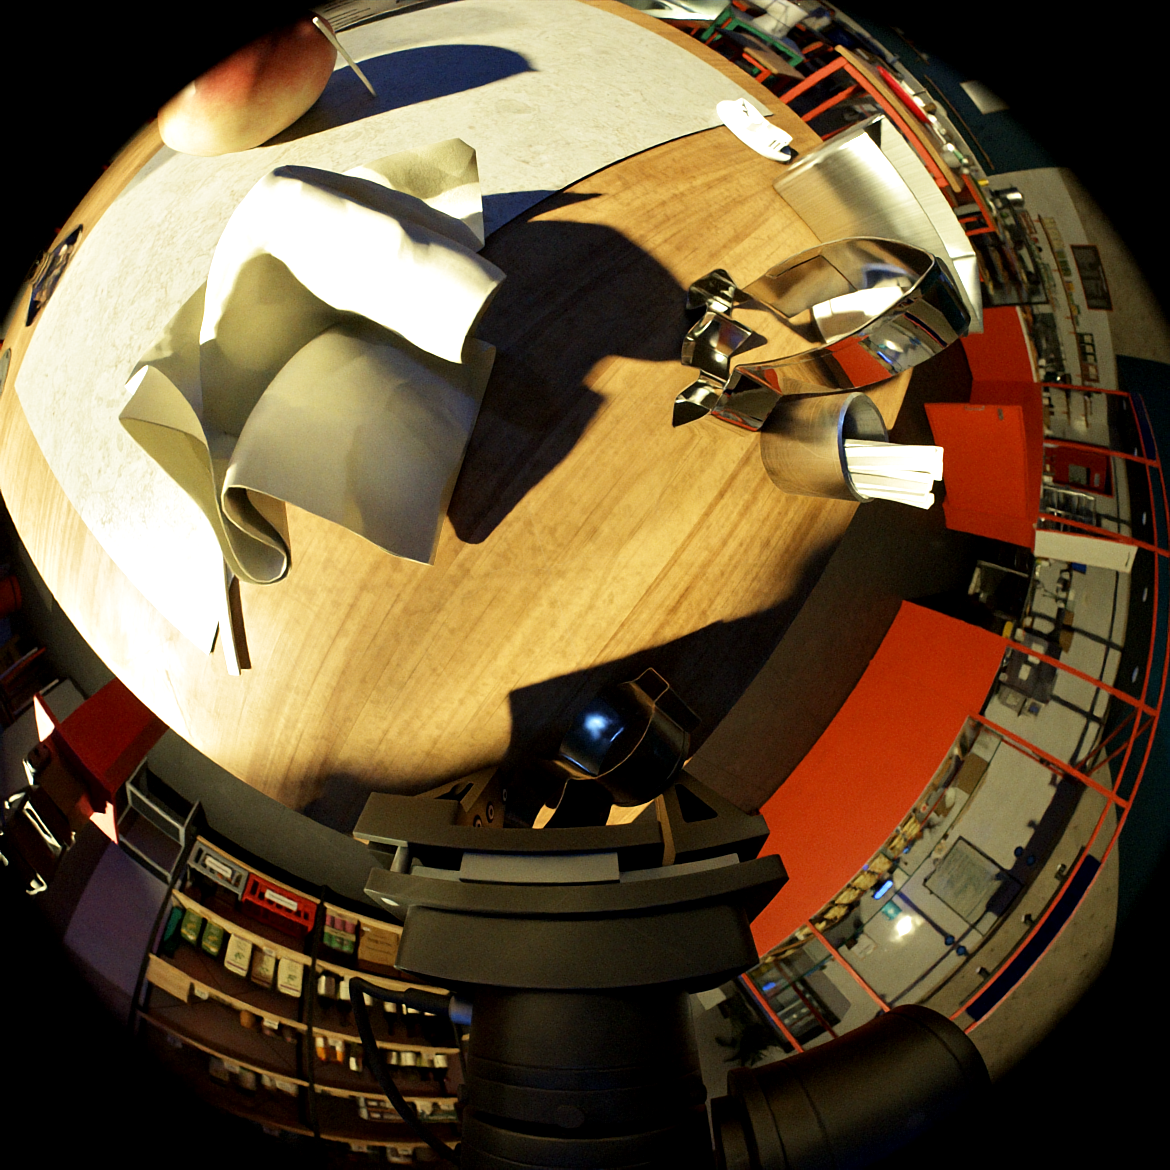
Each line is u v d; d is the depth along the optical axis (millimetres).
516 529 118
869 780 1659
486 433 107
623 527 130
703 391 115
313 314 65
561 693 140
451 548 113
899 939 1456
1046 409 1243
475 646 124
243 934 617
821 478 117
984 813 1598
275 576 62
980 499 1686
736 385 95
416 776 130
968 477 1680
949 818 1898
